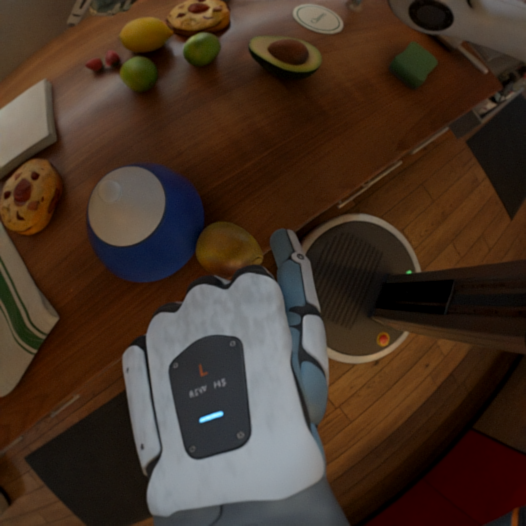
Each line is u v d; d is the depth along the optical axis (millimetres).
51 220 296
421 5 166
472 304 511
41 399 274
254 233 333
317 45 374
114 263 254
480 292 505
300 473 61
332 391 1140
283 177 344
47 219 287
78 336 292
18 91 294
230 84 346
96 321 297
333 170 356
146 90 316
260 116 347
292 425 71
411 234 1257
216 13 330
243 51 354
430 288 796
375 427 1156
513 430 881
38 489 858
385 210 1245
